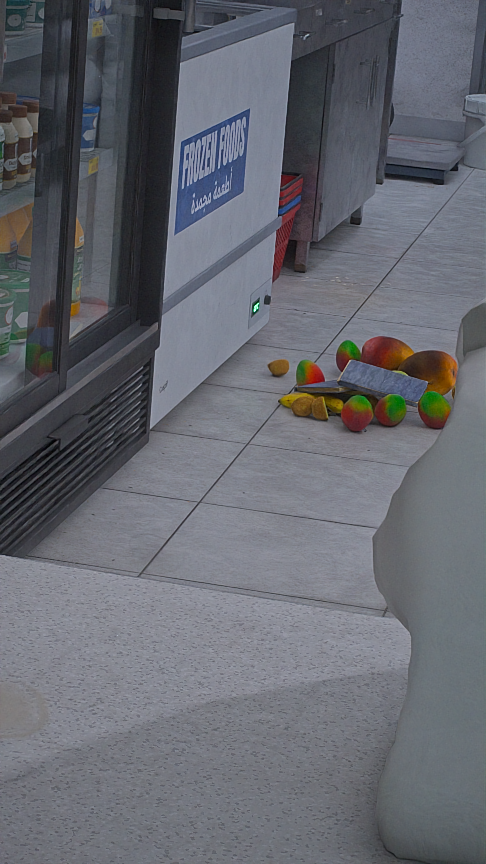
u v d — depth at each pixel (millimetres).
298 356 5610
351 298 6321
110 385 4206
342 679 1208
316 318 6040
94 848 993
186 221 4720
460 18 9400
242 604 1307
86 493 4179
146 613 1280
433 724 992
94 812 1028
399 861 1005
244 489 4497
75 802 1036
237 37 4938
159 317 4497
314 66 6424
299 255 6594
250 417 5022
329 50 6415
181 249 4715
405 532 996
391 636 1277
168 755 1095
